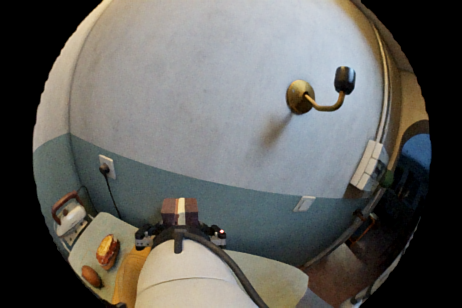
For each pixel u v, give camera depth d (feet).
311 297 0.593
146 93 0.683
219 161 0.928
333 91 0.752
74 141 0.679
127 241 0.797
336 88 0.400
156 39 0.522
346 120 0.860
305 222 1.407
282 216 1.263
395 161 1.153
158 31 0.493
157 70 0.630
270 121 0.836
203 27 0.535
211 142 0.867
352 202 1.473
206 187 1.010
